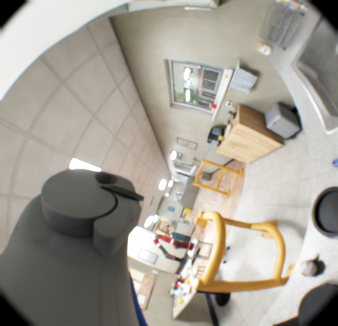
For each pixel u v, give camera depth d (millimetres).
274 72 579
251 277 651
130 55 1038
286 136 922
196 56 878
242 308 383
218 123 1883
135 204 60
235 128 1261
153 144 3644
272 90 777
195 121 2117
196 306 765
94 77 866
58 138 758
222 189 3179
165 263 2637
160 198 9364
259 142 1243
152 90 1672
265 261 636
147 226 7527
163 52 935
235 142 1539
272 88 755
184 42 745
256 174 1634
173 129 2745
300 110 229
